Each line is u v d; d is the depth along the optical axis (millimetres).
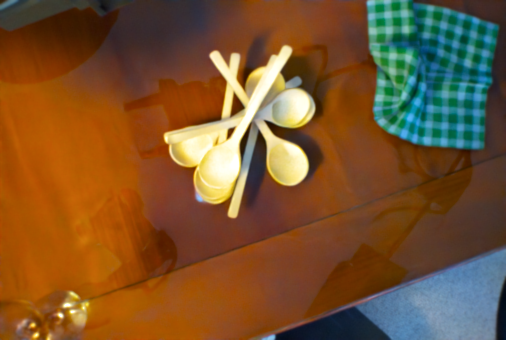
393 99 627
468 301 1424
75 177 624
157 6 647
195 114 633
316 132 632
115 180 624
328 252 617
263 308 609
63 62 639
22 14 351
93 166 625
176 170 626
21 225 617
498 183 627
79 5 353
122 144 629
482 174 628
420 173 628
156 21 645
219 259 615
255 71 601
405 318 1418
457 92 628
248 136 631
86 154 627
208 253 616
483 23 641
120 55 640
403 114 612
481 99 626
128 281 612
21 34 642
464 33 638
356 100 637
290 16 647
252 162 628
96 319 606
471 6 650
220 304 609
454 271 1433
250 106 562
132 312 607
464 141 624
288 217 621
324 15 648
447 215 622
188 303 609
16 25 362
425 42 633
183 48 642
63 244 615
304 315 609
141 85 636
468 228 621
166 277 612
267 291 611
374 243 618
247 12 647
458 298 1425
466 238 620
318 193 624
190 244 617
